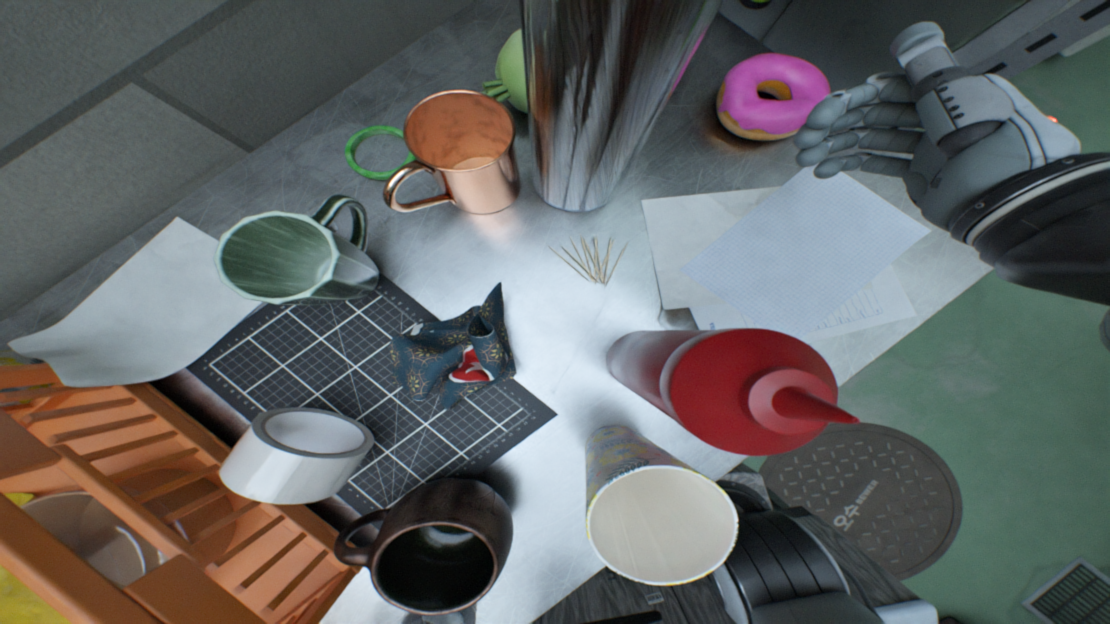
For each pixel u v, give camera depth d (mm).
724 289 358
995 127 177
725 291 357
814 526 560
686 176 369
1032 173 160
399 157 370
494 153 358
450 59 377
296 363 353
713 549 221
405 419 349
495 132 316
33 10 217
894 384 1243
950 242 364
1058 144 162
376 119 373
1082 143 1299
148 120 302
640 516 275
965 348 1251
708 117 373
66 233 338
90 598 197
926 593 1197
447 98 274
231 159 377
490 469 349
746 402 148
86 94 264
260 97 342
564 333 358
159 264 361
